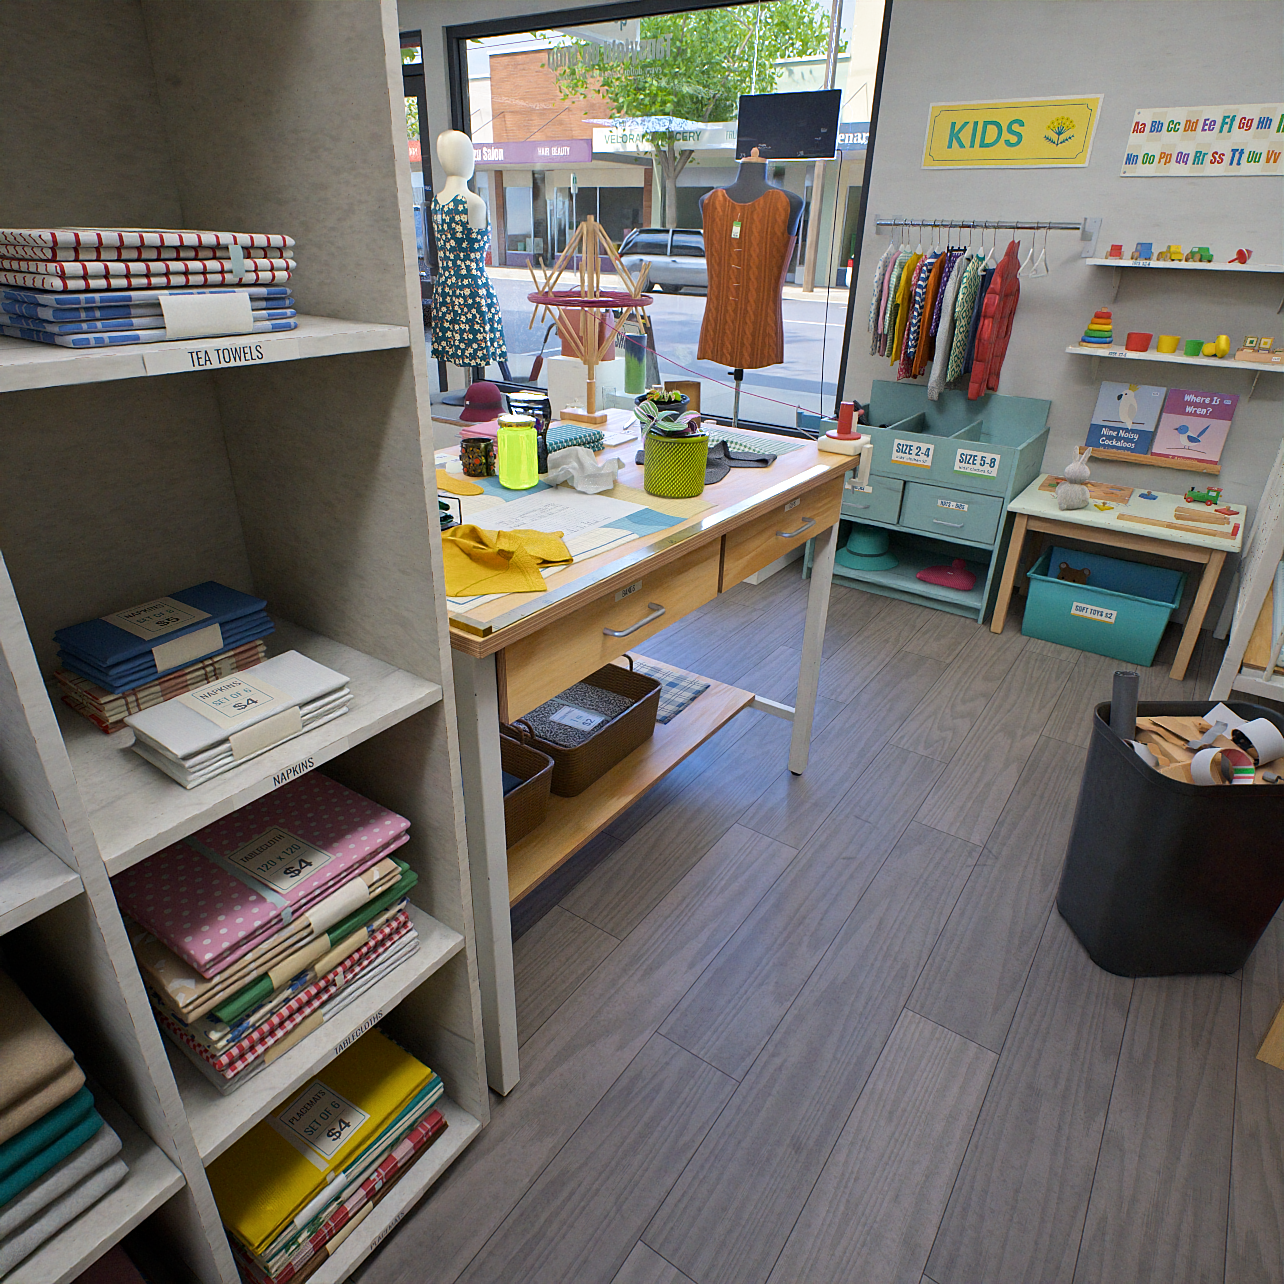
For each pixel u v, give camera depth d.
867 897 1.896
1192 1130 1.417
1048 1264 1.227
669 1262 1.217
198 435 1.037
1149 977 1.710
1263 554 2.211
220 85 0.842
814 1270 1.212
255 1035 0.933
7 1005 0.776
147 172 0.915
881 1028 1.584
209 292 0.682
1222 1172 1.354
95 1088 0.942
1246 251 2.707
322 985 0.998
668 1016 1.596
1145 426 3.123
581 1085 1.464
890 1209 1.290
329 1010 1.030
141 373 0.624
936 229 3.320
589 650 1.246
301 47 0.763
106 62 0.858
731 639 3.074
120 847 0.718
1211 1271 1.223
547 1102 1.434
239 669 0.964
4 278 0.631
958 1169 1.348
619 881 1.922
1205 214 2.837
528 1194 1.297
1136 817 1.562
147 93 0.895
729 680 2.794
